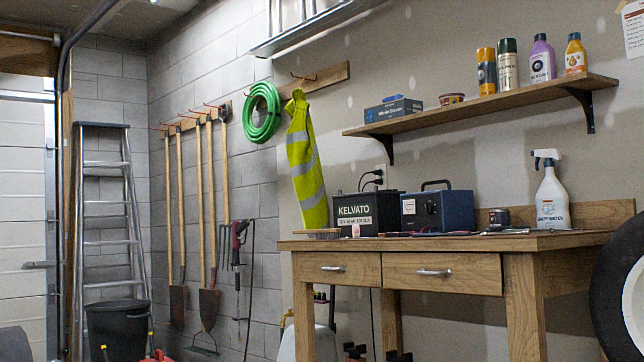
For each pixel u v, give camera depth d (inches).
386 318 99.88
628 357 56.42
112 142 181.99
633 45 69.59
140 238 174.31
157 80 183.91
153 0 150.35
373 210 88.91
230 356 145.70
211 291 146.48
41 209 165.82
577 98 72.08
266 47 124.26
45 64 171.54
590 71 73.76
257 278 136.02
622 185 70.51
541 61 74.12
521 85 81.53
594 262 65.11
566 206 72.70
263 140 128.02
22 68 167.60
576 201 75.06
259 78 136.08
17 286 160.42
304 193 110.48
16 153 163.07
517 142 81.95
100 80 181.32
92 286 162.74
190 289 164.04
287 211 126.53
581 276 63.15
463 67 89.50
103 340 143.55
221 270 149.84
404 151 99.16
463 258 63.43
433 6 94.36
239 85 143.38
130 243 172.08
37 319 162.73
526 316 58.21
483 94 81.26
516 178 82.02
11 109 163.29
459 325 89.65
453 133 90.91
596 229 71.16
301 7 114.21
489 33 85.81
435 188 93.68
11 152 162.31
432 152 94.25
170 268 170.98
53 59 173.04
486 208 84.96
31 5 157.54
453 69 91.02
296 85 123.02
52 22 170.48
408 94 98.55
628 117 70.03
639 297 56.89
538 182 79.33
